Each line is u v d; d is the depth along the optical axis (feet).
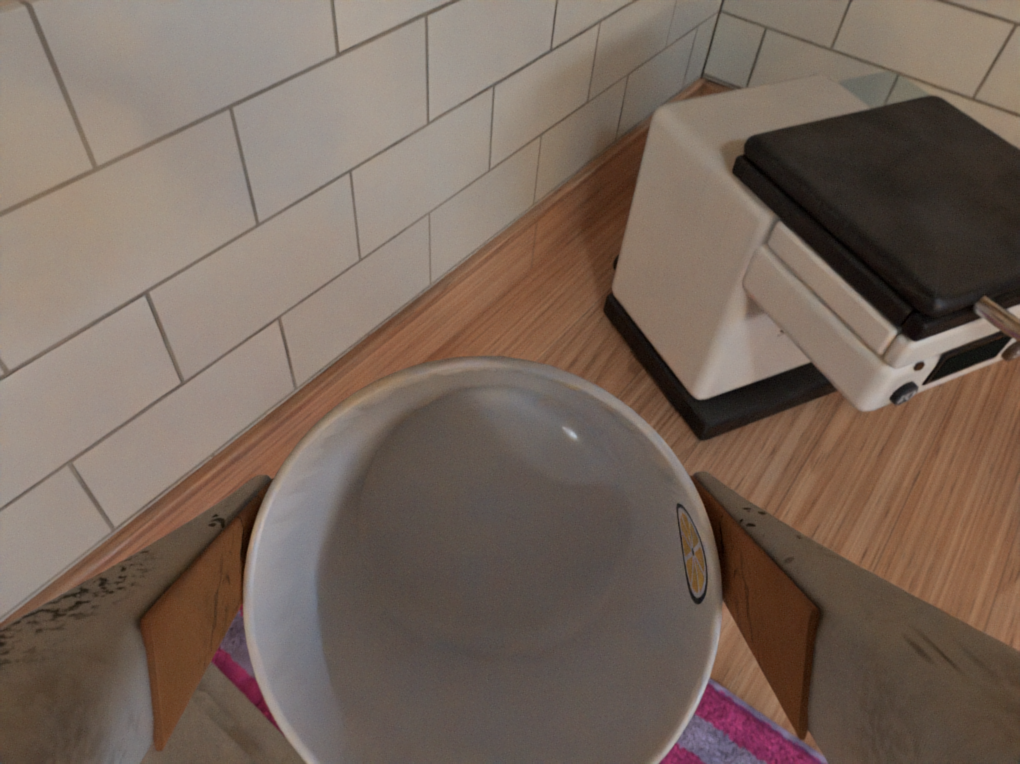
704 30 2.764
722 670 1.664
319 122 1.420
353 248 1.701
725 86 2.970
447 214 1.955
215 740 1.480
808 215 1.467
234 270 1.433
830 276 1.446
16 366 1.159
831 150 1.527
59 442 1.300
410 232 1.856
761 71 2.825
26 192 1.037
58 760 0.241
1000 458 2.107
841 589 0.318
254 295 1.513
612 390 2.180
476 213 2.075
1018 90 2.366
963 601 1.811
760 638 0.363
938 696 0.244
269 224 1.447
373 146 1.581
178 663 0.328
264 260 1.486
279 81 1.295
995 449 2.127
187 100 1.168
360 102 1.482
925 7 2.388
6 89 0.951
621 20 2.199
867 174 1.477
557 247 2.592
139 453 1.473
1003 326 1.265
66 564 1.463
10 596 1.387
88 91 1.037
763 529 0.389
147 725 0.305
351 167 1.557
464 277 2.143
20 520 1.317
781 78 2.795
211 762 1.455
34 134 1.007
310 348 1.760
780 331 1.910
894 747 0.251
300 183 1.460
